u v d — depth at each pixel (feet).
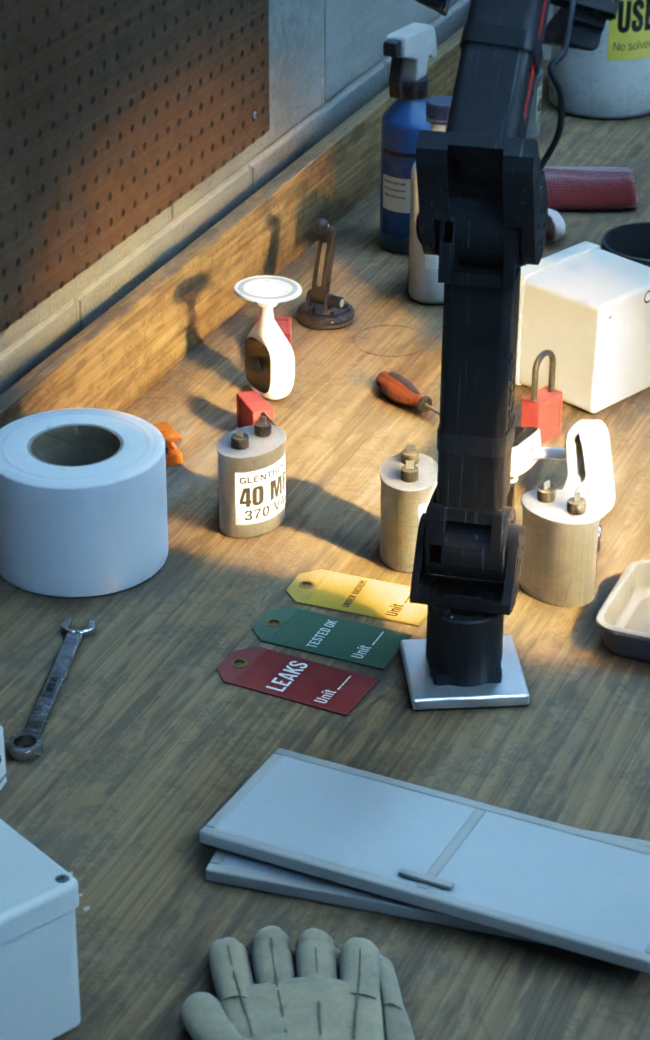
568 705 6.282
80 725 6.188
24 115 6.951
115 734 6.152
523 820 5.706
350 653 6.493
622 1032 5.152
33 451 6.855
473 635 6.220
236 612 6.694
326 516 7.192
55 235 7.263
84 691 6.331
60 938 5.017
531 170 5.613
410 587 6.808
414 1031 5.151
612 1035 5.143
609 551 7.011
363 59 9.594
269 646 6.535
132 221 7.734
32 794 5.917
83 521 6.644
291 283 7.786
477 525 6.185
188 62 7.902
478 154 5.665
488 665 6.283
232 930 5.451
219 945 5.293
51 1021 5.090
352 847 5.598
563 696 6.321
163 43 7.707
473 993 5.262
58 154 7.187
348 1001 5.109
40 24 6.943
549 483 6.699
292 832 5.650
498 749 6.100
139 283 8.066
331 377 8.055
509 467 6.191
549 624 6.644
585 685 6.369
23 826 5.800
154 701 6.290
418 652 6.440
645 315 7.814
